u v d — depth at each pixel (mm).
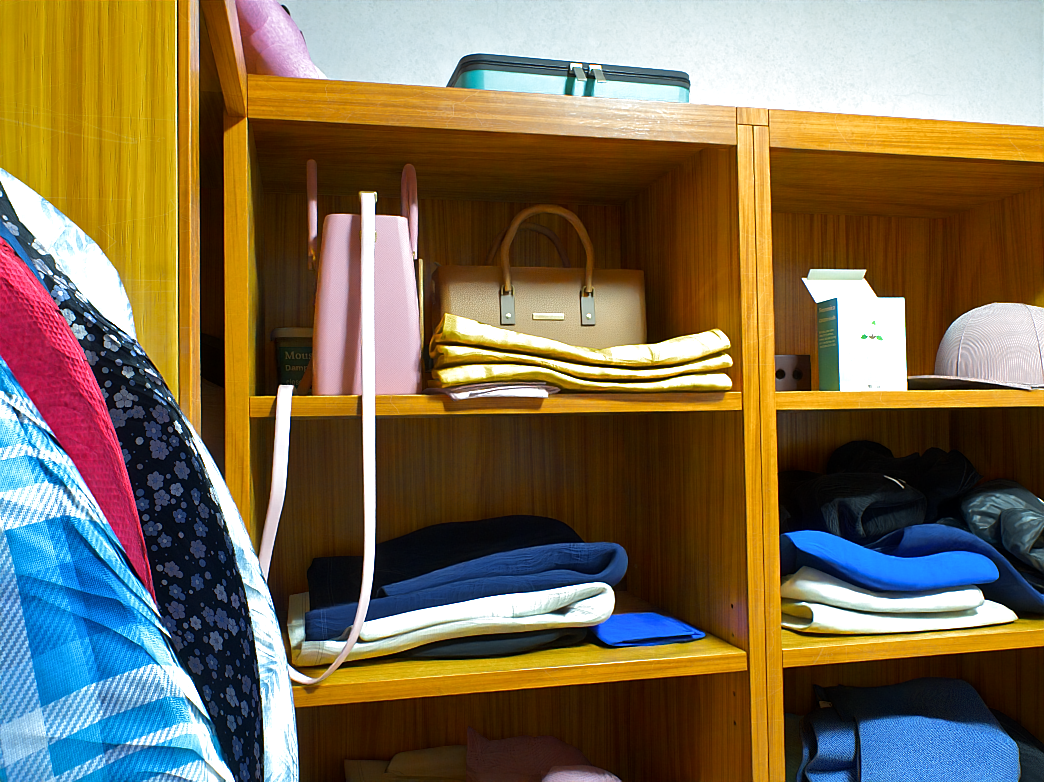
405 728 1297
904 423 1491
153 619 143
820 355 1134
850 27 1507
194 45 461
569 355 961
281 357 1180
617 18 1417
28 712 137
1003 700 1395
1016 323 1133
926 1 1540
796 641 1043
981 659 1440
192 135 449
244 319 893
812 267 1464
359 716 1283
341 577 1188
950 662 1494
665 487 1226
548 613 1027
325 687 900
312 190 1000
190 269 440
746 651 1005
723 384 985
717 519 1073
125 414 360
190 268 440
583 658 983
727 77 1454
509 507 1341
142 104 438
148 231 436
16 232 335
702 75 1445
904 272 1500
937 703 1240
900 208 1439
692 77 1441
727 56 1456
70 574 139
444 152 1104
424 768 1219
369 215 934
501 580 1005
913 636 1058
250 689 350
